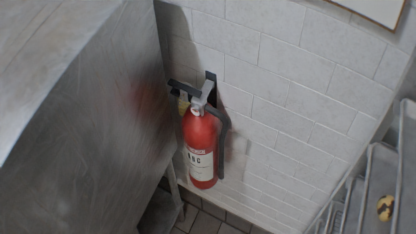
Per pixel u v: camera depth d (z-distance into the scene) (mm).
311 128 848
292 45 689
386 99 637
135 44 688
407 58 535
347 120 753
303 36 655
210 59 864
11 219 427
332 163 904
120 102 701
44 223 527
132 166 855
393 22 484
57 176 542
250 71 818
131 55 687
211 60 865
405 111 513
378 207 561
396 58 553
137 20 664
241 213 1539
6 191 407
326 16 589
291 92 793
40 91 465
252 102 905
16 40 550
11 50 533
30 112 441
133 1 625
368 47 579
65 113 523
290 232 1420
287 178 1093
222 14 730
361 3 501
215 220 1724
